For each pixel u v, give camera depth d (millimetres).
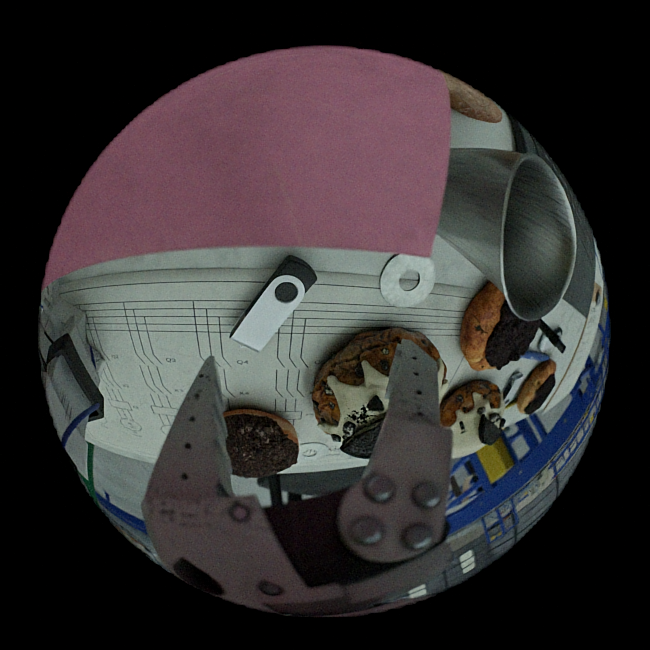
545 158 84
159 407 179
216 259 129
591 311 255
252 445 172
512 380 255
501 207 55
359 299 158
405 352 102
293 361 176
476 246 78
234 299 143
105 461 1472
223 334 154
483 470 1398
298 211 55
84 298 114
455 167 77
